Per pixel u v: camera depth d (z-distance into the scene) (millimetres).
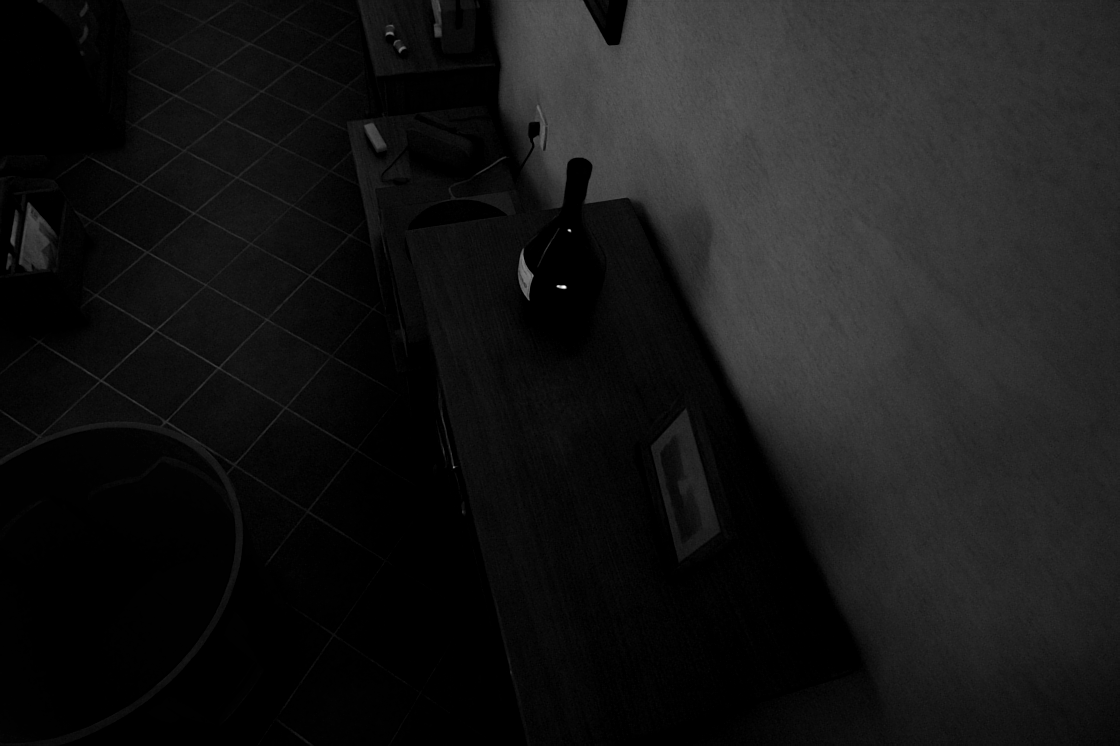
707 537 894
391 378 2609
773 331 996
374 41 2214
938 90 657
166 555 2096
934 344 715
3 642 1630
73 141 3093
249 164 3175
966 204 649
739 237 1040
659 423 1009
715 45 1011
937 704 805
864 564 888
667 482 991
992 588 699
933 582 776
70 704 1827
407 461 2432
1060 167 560
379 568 2225
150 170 3114
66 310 2562
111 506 1805
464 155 1996
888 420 800
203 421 2463
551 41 1712
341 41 3724
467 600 1770
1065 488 604
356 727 1976
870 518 861
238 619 1442
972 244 650
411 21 2286
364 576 2207
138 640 2049
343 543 2260
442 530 2305
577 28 1528
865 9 726
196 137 3249
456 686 2050
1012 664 693
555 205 1924
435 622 2145
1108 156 525
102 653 2027
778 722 1188
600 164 1539
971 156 635
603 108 1465
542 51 1794
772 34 881
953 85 641
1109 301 542
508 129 2283
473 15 2094
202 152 3198
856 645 935
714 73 1027
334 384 2580
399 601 2172
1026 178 589
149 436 1612
